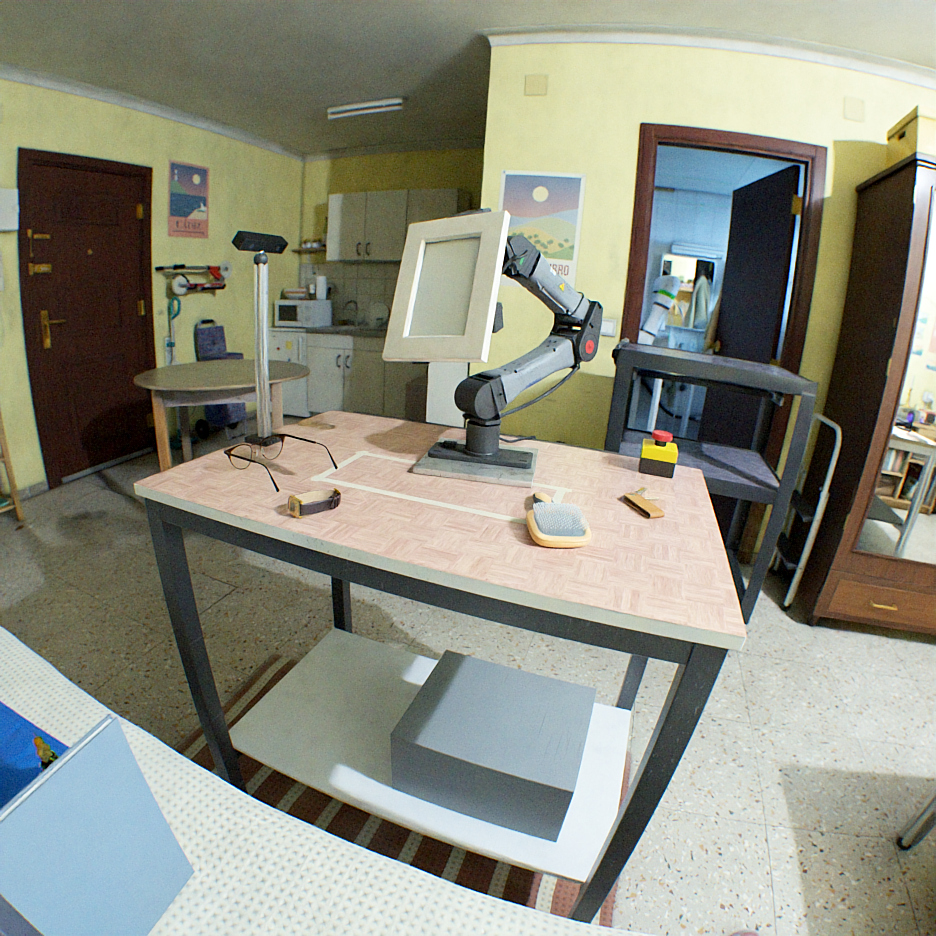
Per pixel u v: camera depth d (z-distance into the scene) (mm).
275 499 716
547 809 804
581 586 549
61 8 1330
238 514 659
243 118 3155
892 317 1435
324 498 715
